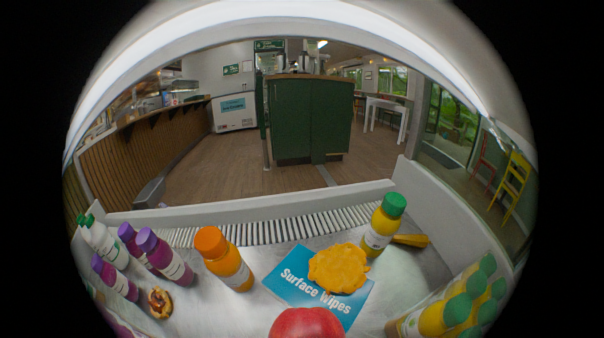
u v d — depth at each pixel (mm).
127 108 692
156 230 298
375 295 197
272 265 263
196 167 1616
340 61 5279
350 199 390
